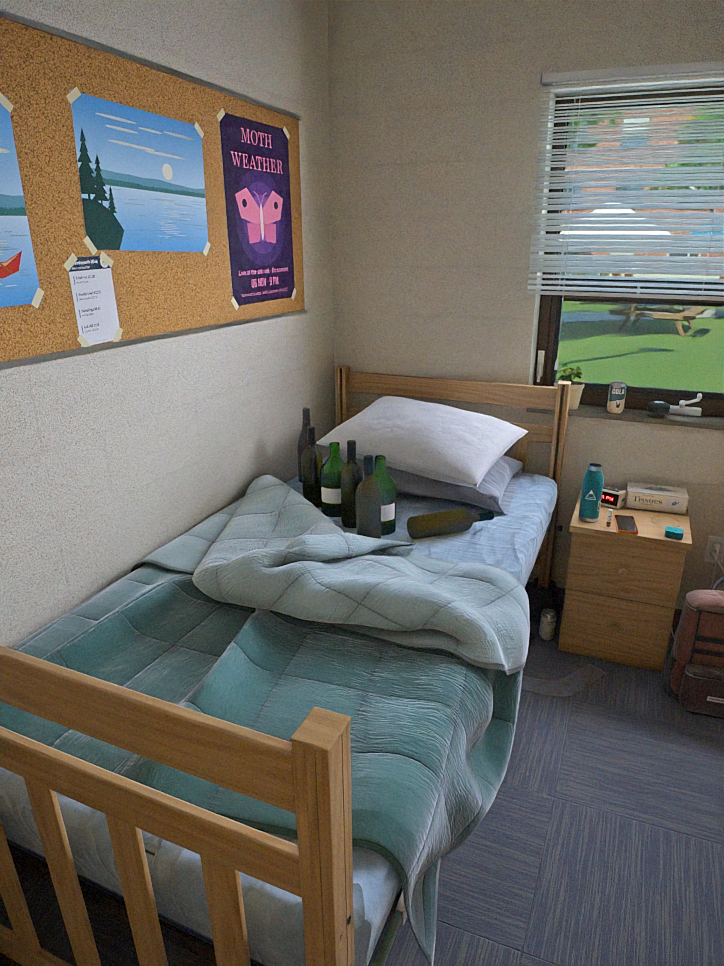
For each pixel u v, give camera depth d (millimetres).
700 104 2063
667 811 1828
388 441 2292
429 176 2532
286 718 1230
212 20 1878
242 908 840
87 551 1722
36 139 1396
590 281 2530
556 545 2823
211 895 849
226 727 725
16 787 1086
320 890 740
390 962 1434
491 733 1506
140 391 1828
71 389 1600
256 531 1950
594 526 2339
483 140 2412
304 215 2538
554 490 2498
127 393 1782
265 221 2273
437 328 2720
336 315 2882
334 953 772
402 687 1320
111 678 1341
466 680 1346
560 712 2240
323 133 2584
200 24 1833
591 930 1499
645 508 2479
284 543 1868
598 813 1826
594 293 2377
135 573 1766
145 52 1659
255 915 898
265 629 1475
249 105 2092
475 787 1266
